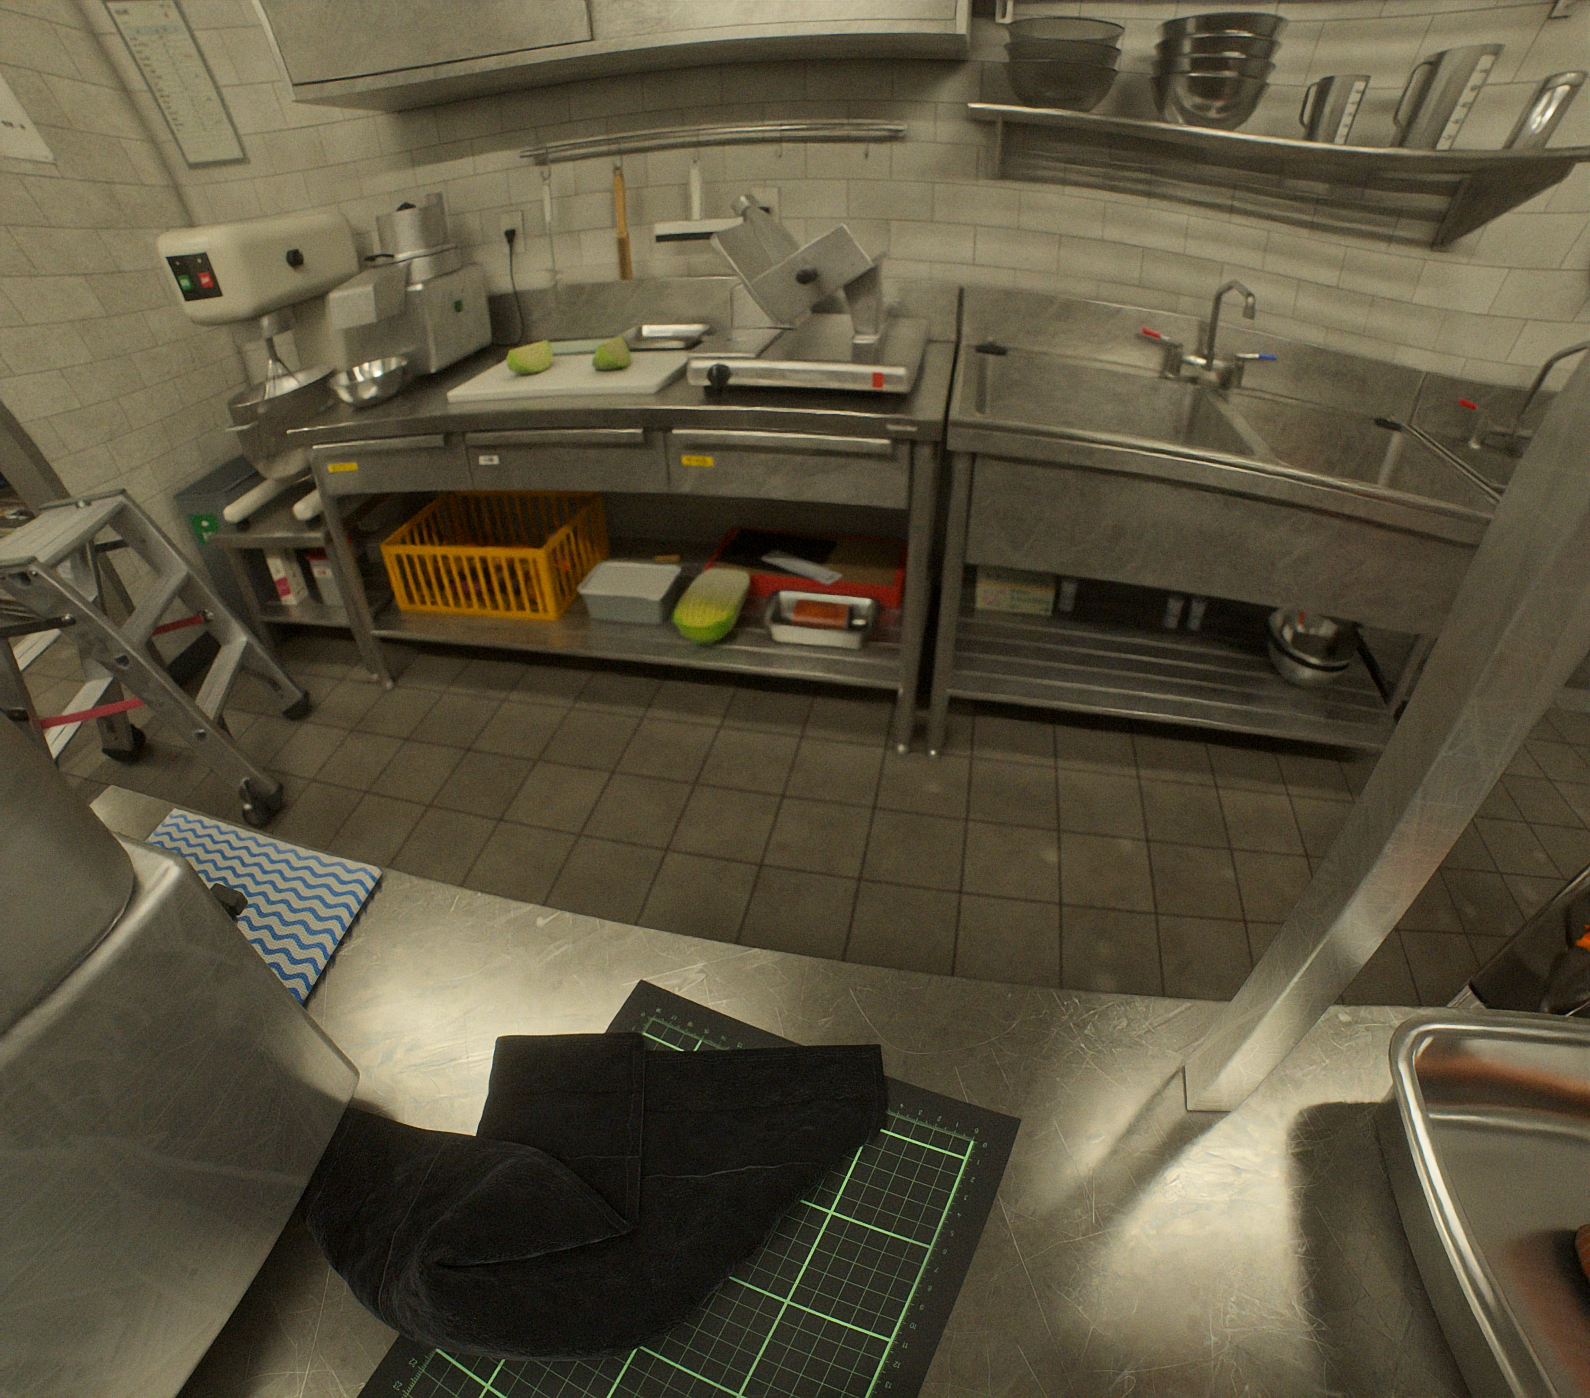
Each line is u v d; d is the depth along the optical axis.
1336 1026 0.387
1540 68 1.155
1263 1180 0.323
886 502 1.450
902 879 1.566
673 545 2.226
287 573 1.997
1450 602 1.290
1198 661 1.795
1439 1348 0.258
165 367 1.815
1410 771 0.213
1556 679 0.171
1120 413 1.713
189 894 0.237
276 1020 0.284
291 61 1.244
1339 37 1.176
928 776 1.790
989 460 1.359
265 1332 0.264
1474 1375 0.239
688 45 1.167
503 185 1.666
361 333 1.609
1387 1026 0.382
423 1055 0.385
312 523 1.785
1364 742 1.563
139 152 1.653
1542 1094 0.320
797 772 1.803
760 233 1.419
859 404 1.362
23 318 1.481
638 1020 0.410
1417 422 1.581
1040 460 1.338
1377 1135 0.331
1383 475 1.615
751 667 1.769
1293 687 1.720
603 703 1.997
